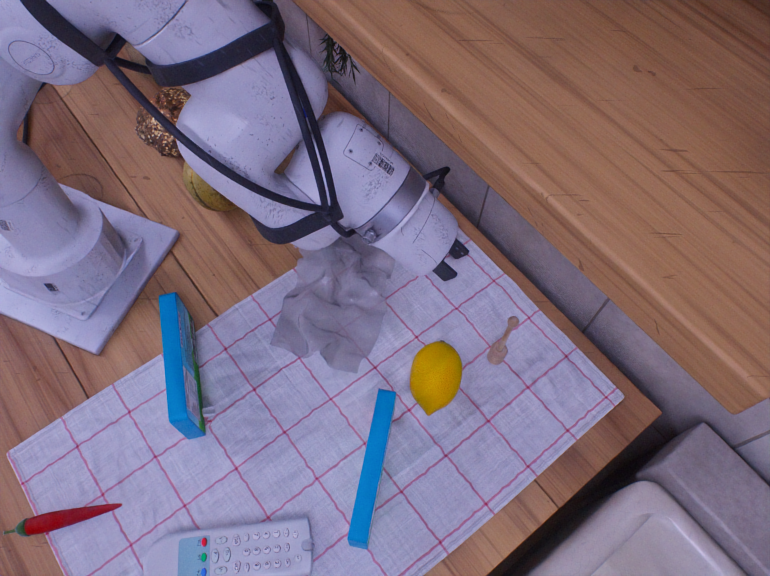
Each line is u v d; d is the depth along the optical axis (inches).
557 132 11.97
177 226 31.45
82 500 24.95
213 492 25.07
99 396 27.04
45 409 26.79
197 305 29.32
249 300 29.41
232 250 30.81
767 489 24.08
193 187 29.54
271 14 17.55
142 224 30.96
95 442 26.07
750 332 9.98
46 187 24.23
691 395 25.46
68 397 27.06
